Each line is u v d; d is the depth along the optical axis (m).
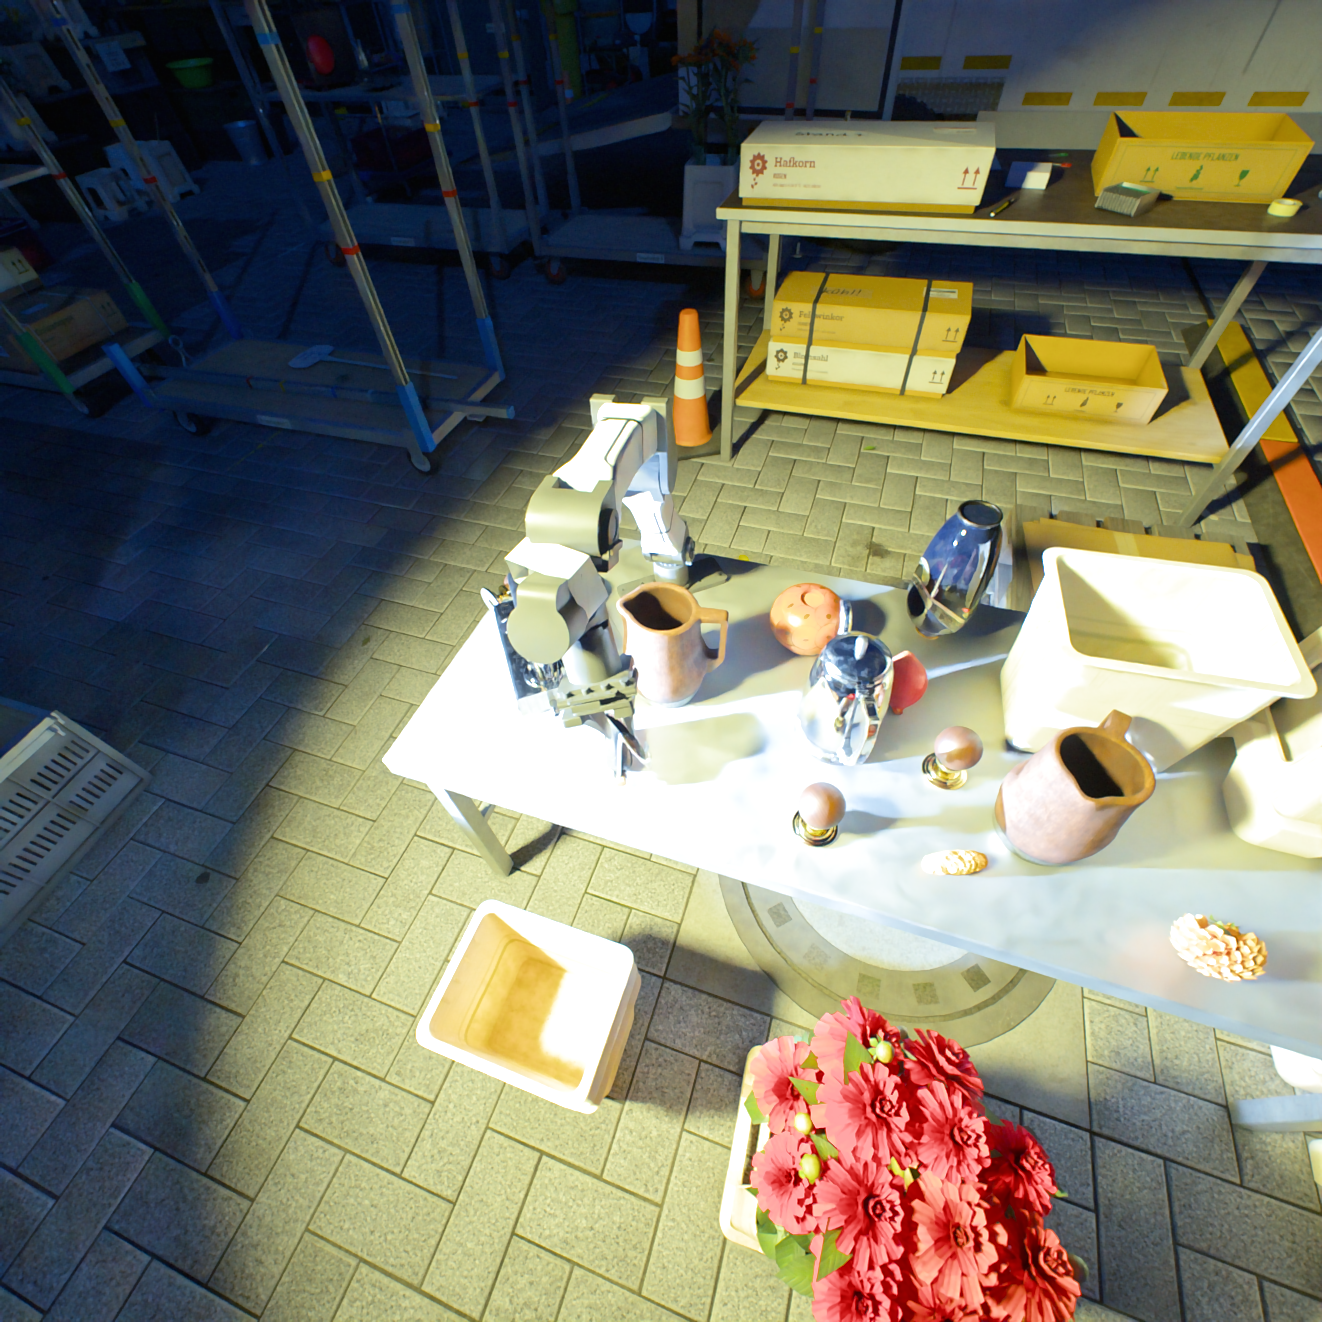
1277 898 0.743
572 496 0.543
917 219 1.547
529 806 0.874
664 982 1.199
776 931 1.246
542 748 0.928
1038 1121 1.035
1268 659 0.712
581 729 0.946
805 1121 0.618
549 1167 1.030
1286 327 2.713
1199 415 1.928
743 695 0.971
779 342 2.094
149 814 1.486
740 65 2.620
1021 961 0.729
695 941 1.243
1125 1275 0.918
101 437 2.632
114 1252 0.991
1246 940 0.649
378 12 6.433
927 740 0.904
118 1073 1.147
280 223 4.427
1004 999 1.150
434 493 2.257
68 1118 1.107
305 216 3.547
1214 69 2.561
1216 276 3.080
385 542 2.089
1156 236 1.429
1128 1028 1.112
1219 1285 0.906
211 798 1.509
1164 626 0.844
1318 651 0.752
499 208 3.188
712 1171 1.017
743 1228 0.809
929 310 1.890
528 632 0.519
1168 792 0.835
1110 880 0.766
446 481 2.298
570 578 0.523
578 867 1.349
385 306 3.372
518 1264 0.958
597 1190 1.009
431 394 2.297
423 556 2.033
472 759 0.922
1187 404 1.970
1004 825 0.774
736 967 1.209
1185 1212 0.957
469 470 2.335
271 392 2.371
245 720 1.647
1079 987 1.157
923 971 1.187
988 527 0.831
